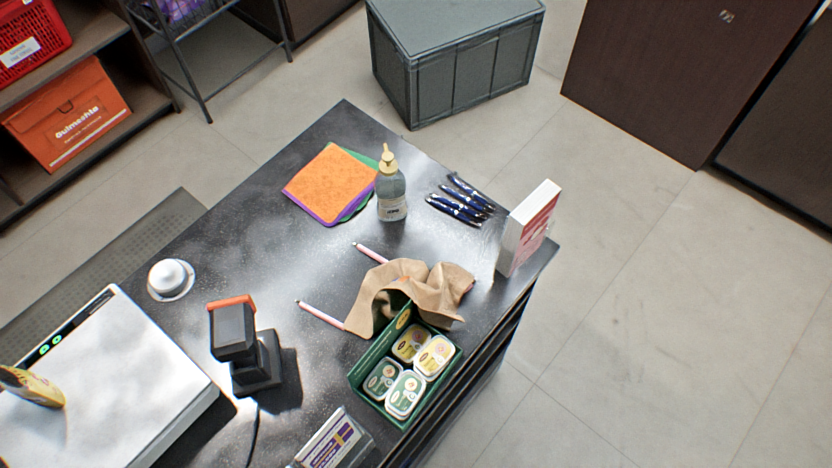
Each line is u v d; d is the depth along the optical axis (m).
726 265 2.143
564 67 2.657
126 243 2.231
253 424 1.020
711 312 2.052
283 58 2.719
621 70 2.256
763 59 1.846
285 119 2.532
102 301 1.082
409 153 1.311
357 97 2.589
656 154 2.402
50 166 2.262
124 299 1.044
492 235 1.201
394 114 2.535
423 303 1.070
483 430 1.866
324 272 1.165
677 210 2.265
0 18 1.810
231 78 2.661
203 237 1.211
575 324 2.039
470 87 2.433
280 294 1.143
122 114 2.396
